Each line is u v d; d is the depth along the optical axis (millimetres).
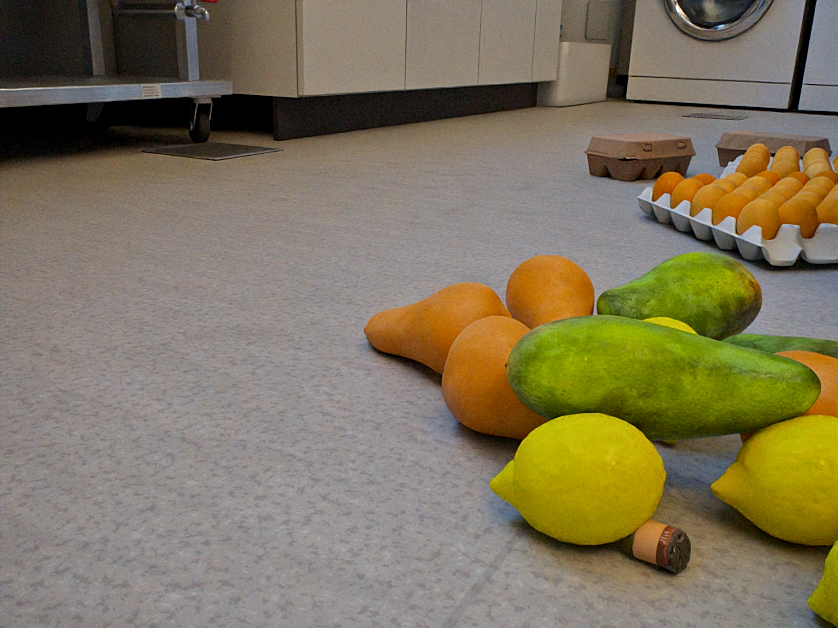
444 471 418
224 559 342
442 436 456
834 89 3119
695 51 3334
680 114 2948
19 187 1167
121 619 304
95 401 487
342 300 692
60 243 856
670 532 338
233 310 658
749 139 1533
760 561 350
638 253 883
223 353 567
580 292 573
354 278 758
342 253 847
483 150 1734
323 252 849
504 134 2071
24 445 432
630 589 330
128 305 663
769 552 357
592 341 361
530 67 2803
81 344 576
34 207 1033
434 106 2398
